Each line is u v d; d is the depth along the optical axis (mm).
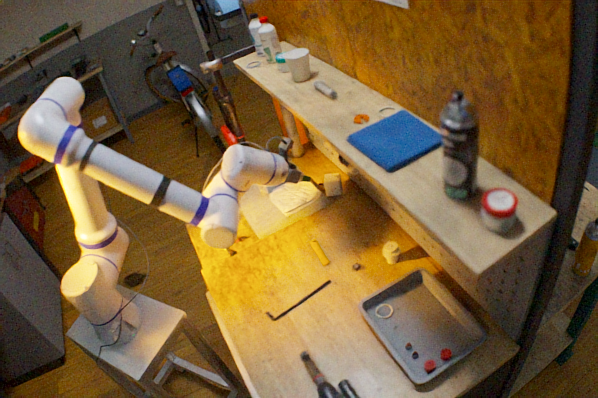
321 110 1054
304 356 1035
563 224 641
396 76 945
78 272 1308
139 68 4374
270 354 1101
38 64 3812
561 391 1512
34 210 3388
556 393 1515
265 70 1329
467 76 714
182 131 4131
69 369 2266
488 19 588
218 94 1775
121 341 1385
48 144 955
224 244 1170
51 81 3771
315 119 1028
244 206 1586
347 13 996
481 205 697
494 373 948
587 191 1211
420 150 827
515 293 835
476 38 639
